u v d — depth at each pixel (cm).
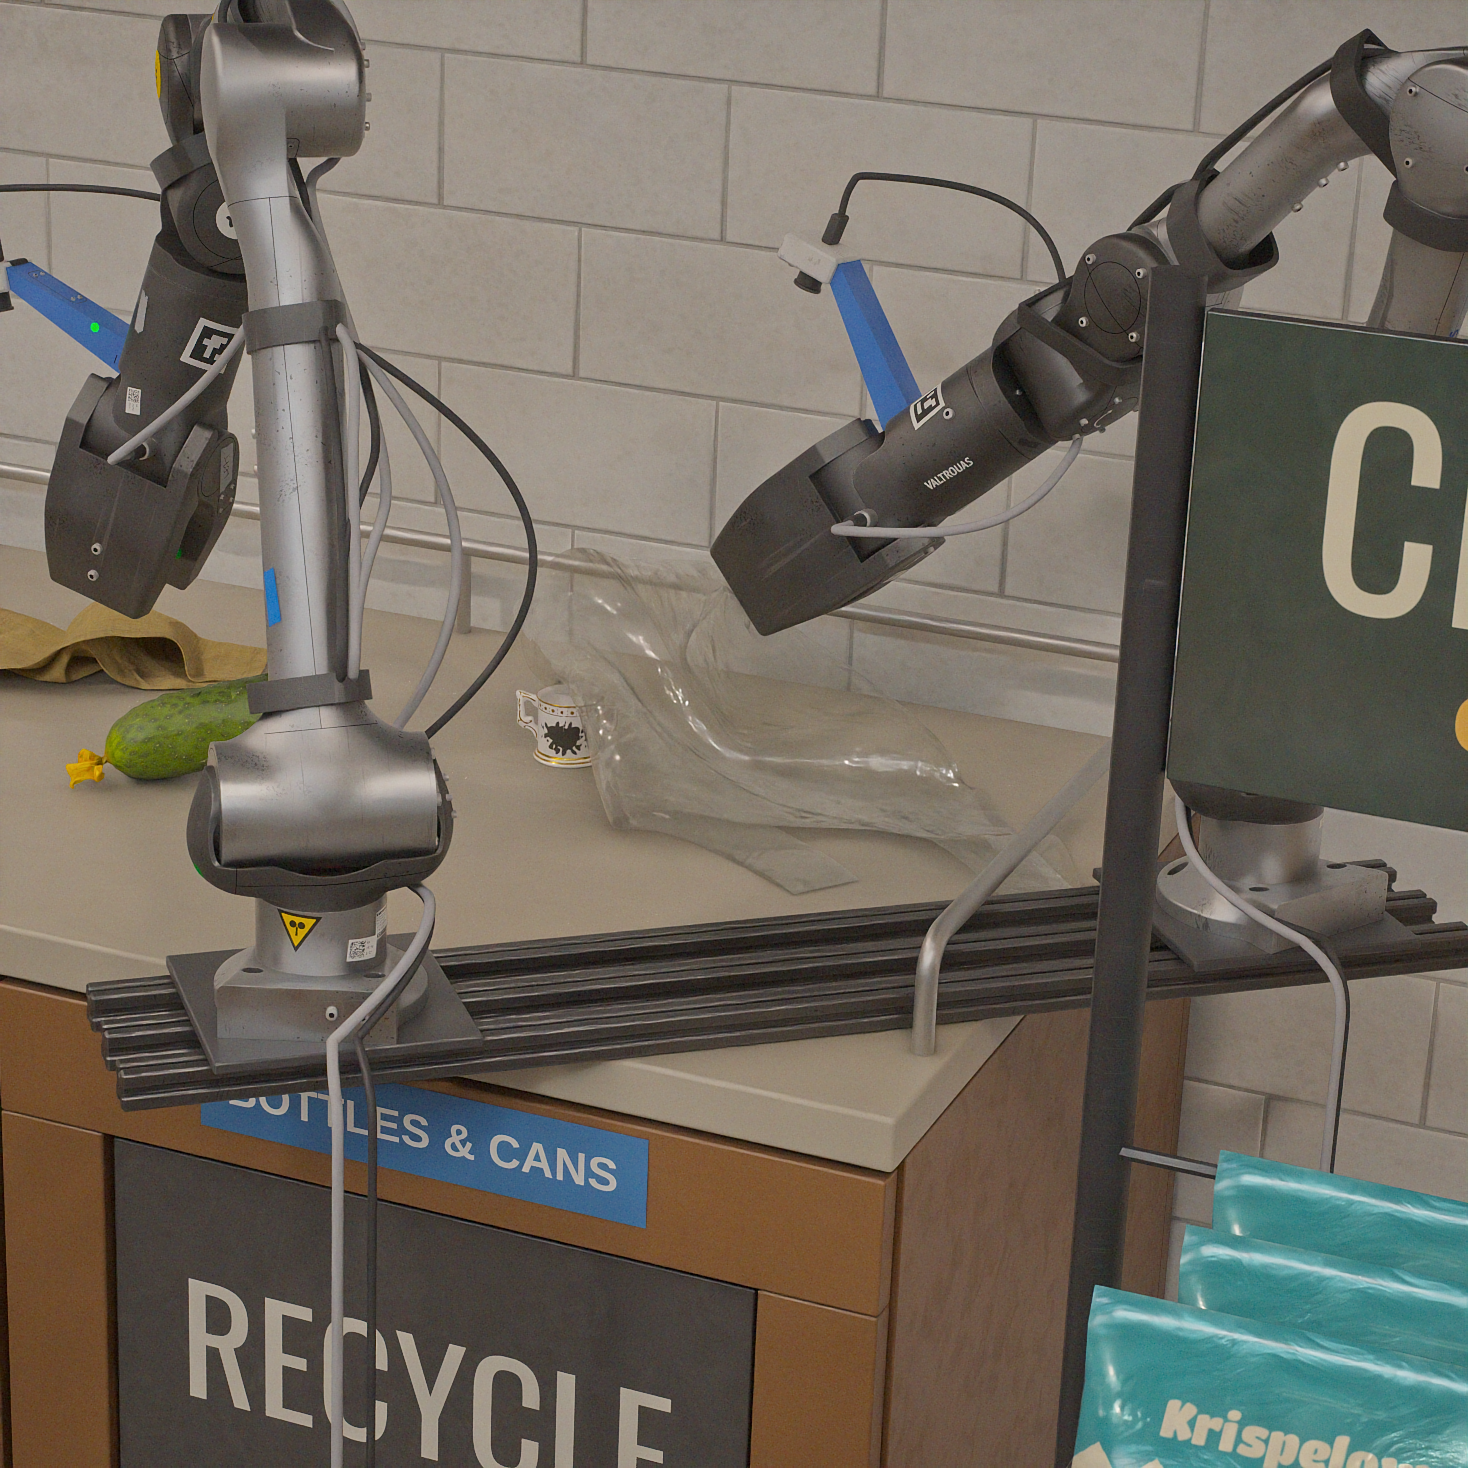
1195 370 107.1
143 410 200.9
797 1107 175.7
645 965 188.1
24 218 248.8
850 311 202.2
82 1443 200.7
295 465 172.8
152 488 201.6
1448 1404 102.7
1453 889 223.0
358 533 171.6
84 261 248.0
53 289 206.8
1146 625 109.5
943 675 232.1
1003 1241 196.5
